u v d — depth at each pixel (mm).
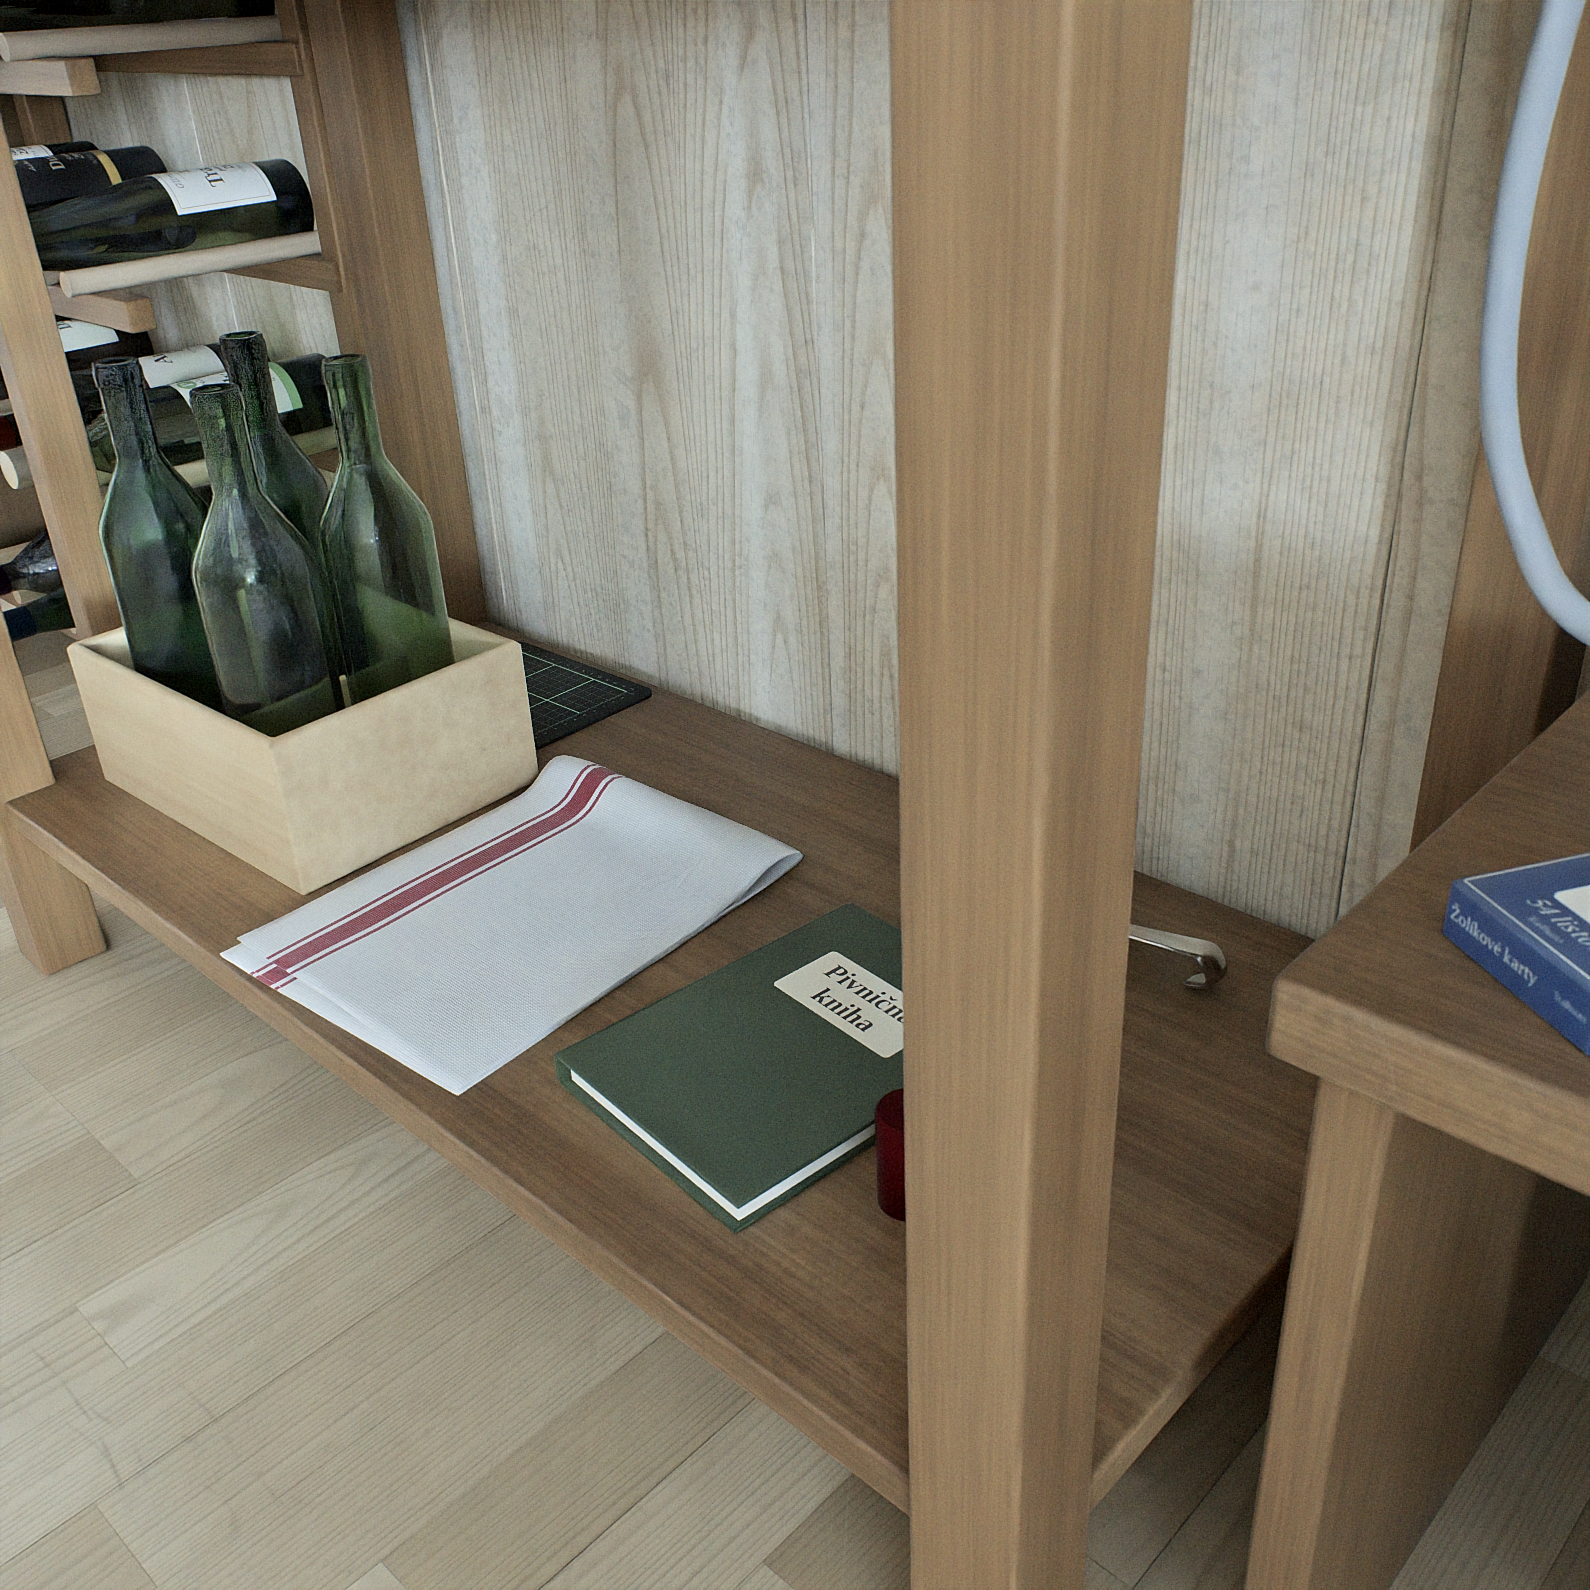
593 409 1214
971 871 424
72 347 1606
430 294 1257
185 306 1623
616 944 919
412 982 892
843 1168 747
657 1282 688
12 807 1120
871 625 1089
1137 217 348
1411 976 452
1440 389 752
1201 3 762
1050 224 331
